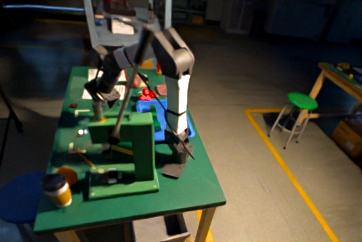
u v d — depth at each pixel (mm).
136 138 634
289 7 5080
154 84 1306
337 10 5603
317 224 1750
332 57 5238
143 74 1369
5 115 2014
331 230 1731
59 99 2314
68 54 3062
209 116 2555
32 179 1075
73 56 3044
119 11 1723
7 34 3222
